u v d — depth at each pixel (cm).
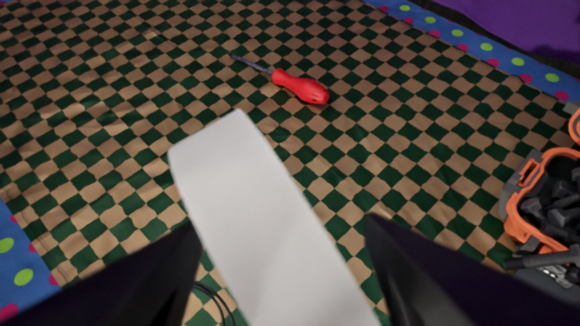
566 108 44.6
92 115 58.5
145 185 50.9
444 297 6.2
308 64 63.7
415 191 49.1
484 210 47.3
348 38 67.3
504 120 55.5
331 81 61.2
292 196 8.3
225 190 8.5
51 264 45.0
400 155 52.5
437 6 91.7
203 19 71.8
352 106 58.0
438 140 53.7
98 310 6.1
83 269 44.5
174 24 71.2
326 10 72.3
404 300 8.4
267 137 55.0
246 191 8.4
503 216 46.0
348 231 46.2
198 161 9.3
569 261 37.0
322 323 8.1
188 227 9.6
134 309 6.8
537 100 57.5
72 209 49.1
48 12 74.4
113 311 6.1
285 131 55.5
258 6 73.7
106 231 47.2
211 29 70.0
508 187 43.8
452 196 48.6
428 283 6.7
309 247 8.0
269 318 7.8
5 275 44.5
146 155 53.7
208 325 40.5
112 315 6.1
